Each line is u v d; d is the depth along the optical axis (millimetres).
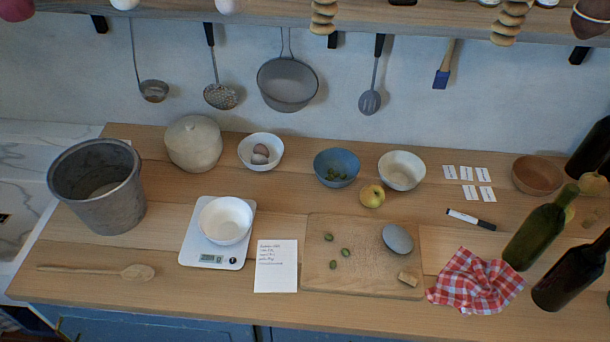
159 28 1122
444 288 1017
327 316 978
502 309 993
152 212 1164
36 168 1454
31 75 1289
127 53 1193
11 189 1486
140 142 1343
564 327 970
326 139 1365
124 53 1194
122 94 1313
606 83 1121
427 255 1089
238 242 1085
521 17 588
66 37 1172
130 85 1282
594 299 1016
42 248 1084
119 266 1054
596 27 572
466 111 1236
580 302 1011
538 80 1134
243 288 1021
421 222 1156
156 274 1041
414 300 1002
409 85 1186
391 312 987
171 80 1252
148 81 1245
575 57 1041
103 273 1031
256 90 1251
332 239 1078
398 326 965
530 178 1261
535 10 856
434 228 1144
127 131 1375
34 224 1391
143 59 1204
